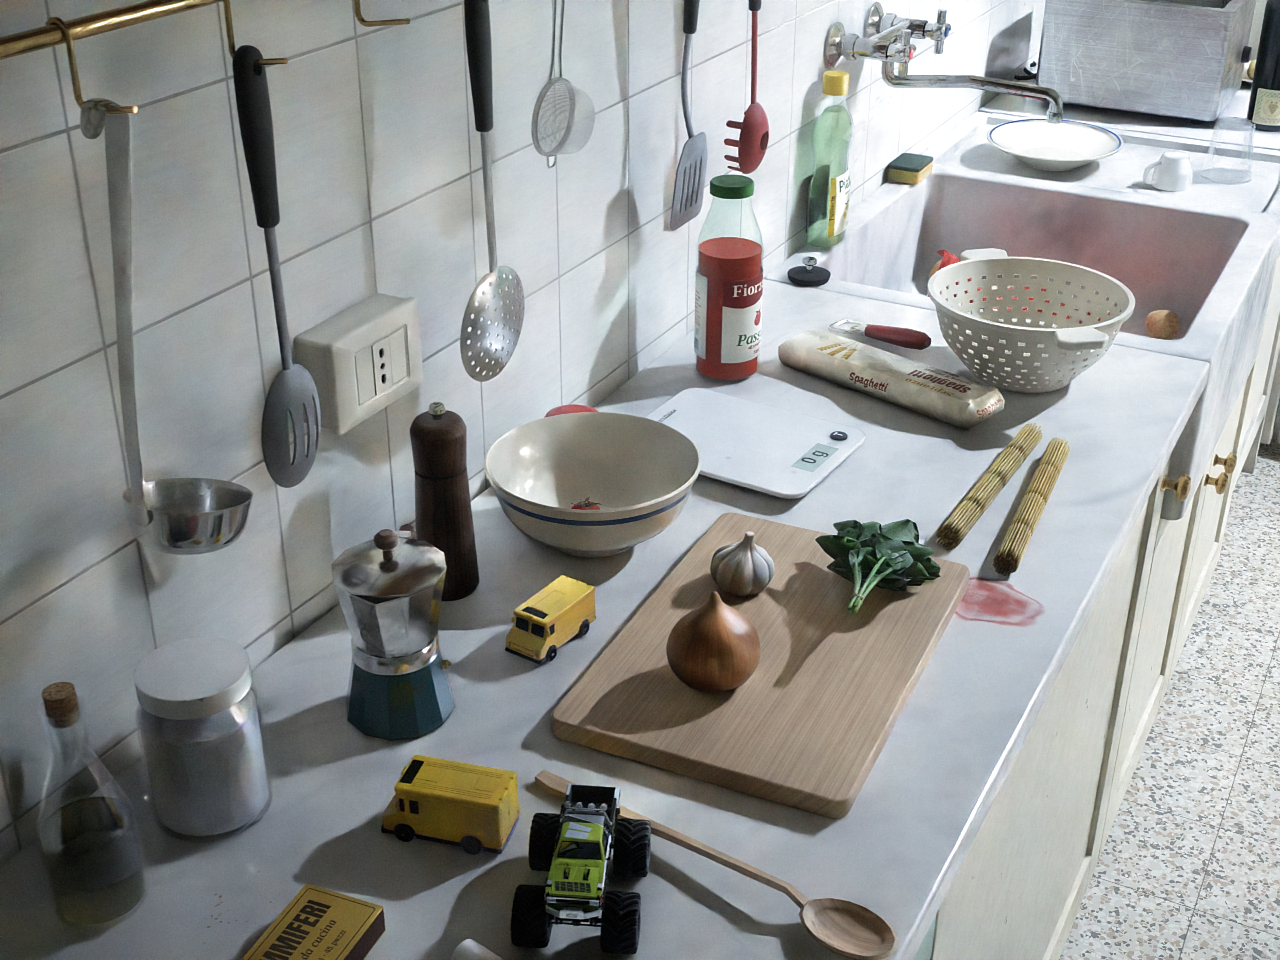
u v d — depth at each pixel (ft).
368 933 3.307
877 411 5.669
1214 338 6.278
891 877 3.537
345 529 4.503
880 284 7.853
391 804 3.656
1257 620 9.737
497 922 3.407
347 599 3.804
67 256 3.357
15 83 3.137
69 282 3.378
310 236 4.068
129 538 3.720
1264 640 9.542
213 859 3.578
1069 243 8.036
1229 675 9.218
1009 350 5.608
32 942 3.348
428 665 3.949
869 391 5.732
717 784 3.812
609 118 5.350
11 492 3.365
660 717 3.959
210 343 3.820
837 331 6.283
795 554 4.667
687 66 5.439
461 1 4.431
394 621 3.807
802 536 4.760
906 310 6.523
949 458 5.347
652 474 4.981
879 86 7.713
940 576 4.533
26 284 3.275
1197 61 8.834
